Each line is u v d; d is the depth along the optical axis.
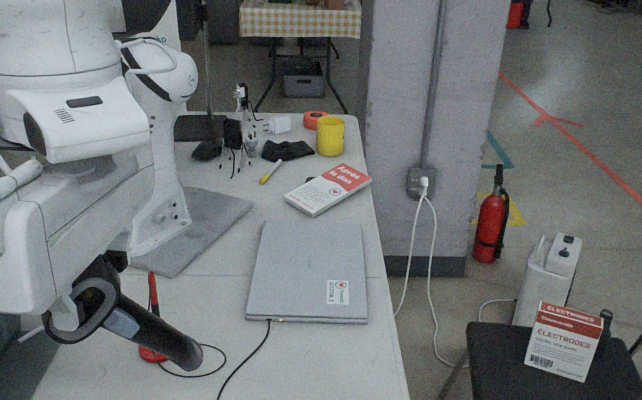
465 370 1.907
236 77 4.691
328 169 1.539
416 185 2.108
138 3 0.463
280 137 1.723
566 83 4.785
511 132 3.787
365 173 1.527
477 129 2.050
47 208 0.370
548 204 2.932
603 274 2.407
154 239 1.176
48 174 0.424
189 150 1.623
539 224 2.754
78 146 0.341
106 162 0.448
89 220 0.424
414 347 1.996
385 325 0.999
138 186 0.506
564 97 4.459
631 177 3.236
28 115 0.349
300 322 1.000
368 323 1.002
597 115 4.119
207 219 1.269
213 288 1.077
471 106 2.008
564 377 1.277
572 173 3.261
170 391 0.857
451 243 2.287
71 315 0.427
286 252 1.151
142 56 1.046
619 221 2.799
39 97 0.359
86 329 0.459
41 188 0.380
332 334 0.975
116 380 0.873
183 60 1.051
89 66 0.373
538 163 3.369
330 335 0.973
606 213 2.865
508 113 4.107
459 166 2.121
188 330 0.975
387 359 0.927
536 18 7.180
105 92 0.378
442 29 1.859
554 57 5.522
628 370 1.301
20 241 0.349
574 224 2.762
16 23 0.348
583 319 1.208
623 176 3.244
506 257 2.499
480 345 1.359
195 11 1.518
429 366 1.919
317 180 1.414
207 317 1.005
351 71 4.928
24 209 0.354
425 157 2.080
